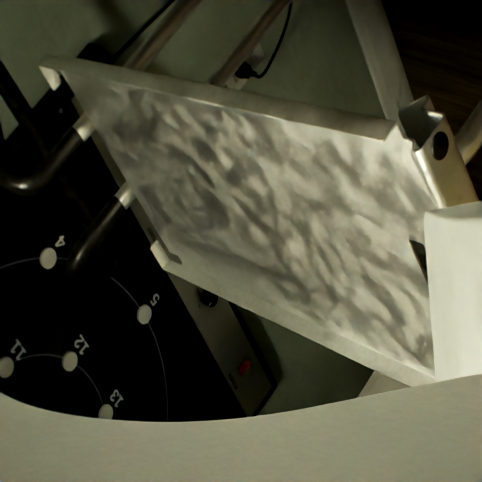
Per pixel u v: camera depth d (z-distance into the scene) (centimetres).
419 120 100.1
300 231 126.2
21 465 7.8
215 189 137.7
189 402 241.4
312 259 129.0
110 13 207.7
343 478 6.9
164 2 215.5
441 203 97.2
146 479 7.3
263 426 7.7
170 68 220.6
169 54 219.6
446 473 6.7
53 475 7.6
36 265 204.9
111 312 220.0
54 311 210.4
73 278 164.7
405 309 118.6
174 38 219.4
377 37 258.4
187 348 236.8
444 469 6.8
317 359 275.1
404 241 108.4
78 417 8.4
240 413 253.6
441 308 14.9
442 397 7.6
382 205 106.9
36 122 171.9
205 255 157.8
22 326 206.2
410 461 6.9
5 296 202.0
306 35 244.1
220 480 7.1
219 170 132.6
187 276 165.6
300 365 271.2
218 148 128.4
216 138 126.9
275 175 121.3
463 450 6.9
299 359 270.4
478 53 241.8
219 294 158.1
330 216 117.5
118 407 227.6
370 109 264.9
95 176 208.9
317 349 274.1
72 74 149.9
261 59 236.1
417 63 261.9
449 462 6.8
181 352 235.9
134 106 140.1
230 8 227.3
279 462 7.2
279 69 241.1
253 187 128.2
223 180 133.8
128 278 220.7
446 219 13.5
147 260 222.9
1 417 8.8
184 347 236.1
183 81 123.0
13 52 195.9
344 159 106.6
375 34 257.6
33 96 200.9
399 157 98.5
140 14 212.4
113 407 226.7
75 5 202.1
